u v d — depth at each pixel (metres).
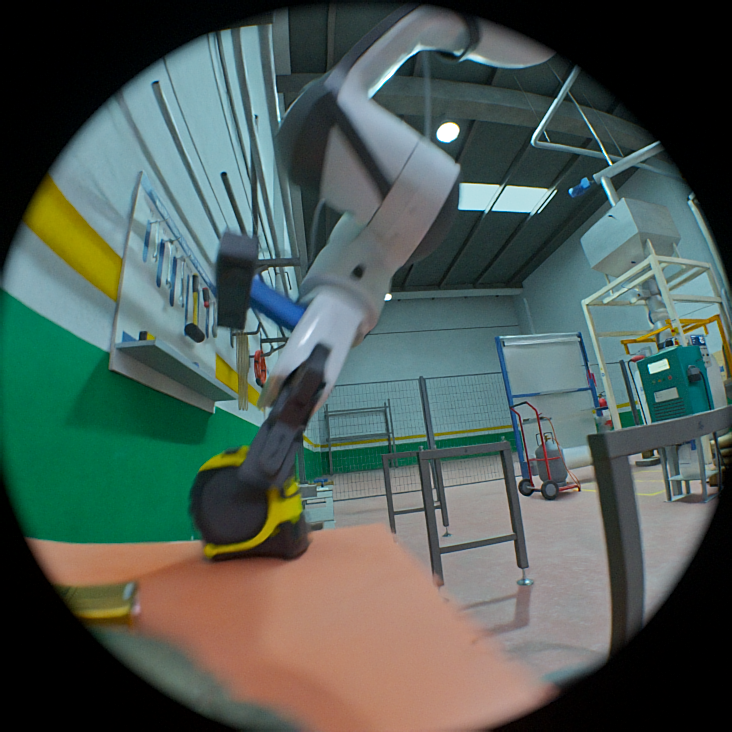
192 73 1.400
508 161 8.757
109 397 0.820
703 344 3.351
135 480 0.905
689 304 6.226
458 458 14.846
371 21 5.025
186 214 1.430
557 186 9.499
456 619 0.114
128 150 0.909
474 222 11.410
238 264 0.251
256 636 0.114
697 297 3.549
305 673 0.089
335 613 0.131
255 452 0.221
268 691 0.080
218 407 1.758
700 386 1.995
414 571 0.172
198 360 1.478
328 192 0.286
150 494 0.979
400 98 5.977
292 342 0.249
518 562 1.402
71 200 0.662
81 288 0.722
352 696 0.077
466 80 6.385
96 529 0.699
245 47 2.687
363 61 0.242
